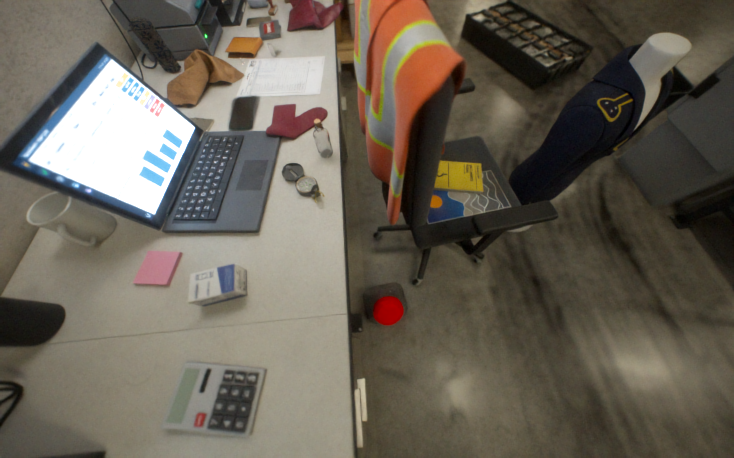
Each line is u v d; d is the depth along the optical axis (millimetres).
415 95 313
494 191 878
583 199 1413
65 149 408
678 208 1368
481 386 1029
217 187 573
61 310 470
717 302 1146
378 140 535
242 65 820
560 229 1334
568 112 734
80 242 483
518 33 1921
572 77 1896
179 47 804
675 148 1244
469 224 826
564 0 2419
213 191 569
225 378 405
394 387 1036
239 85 773
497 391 1019
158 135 549
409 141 416
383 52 388
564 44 1852
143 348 443
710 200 1384
